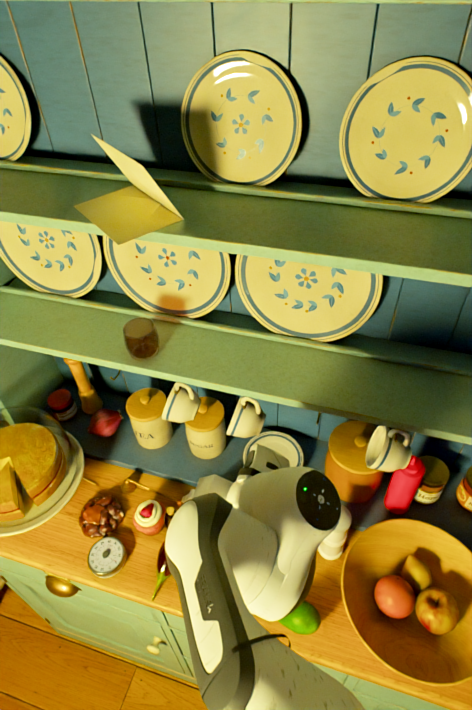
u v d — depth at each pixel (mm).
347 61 616
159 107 732
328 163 714
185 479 1133
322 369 862
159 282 952
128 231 656
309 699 349
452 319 838
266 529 563
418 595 901
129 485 1122
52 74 747
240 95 675
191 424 1088
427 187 659
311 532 539
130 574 1002
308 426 1176
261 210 686
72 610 1355
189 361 889
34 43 722
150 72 700
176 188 747
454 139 624
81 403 1315
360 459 993
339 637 904
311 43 614
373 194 680
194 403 955
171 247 896
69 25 688
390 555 984
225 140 712
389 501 1039
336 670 957
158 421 1131
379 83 613
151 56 684
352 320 860
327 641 900
